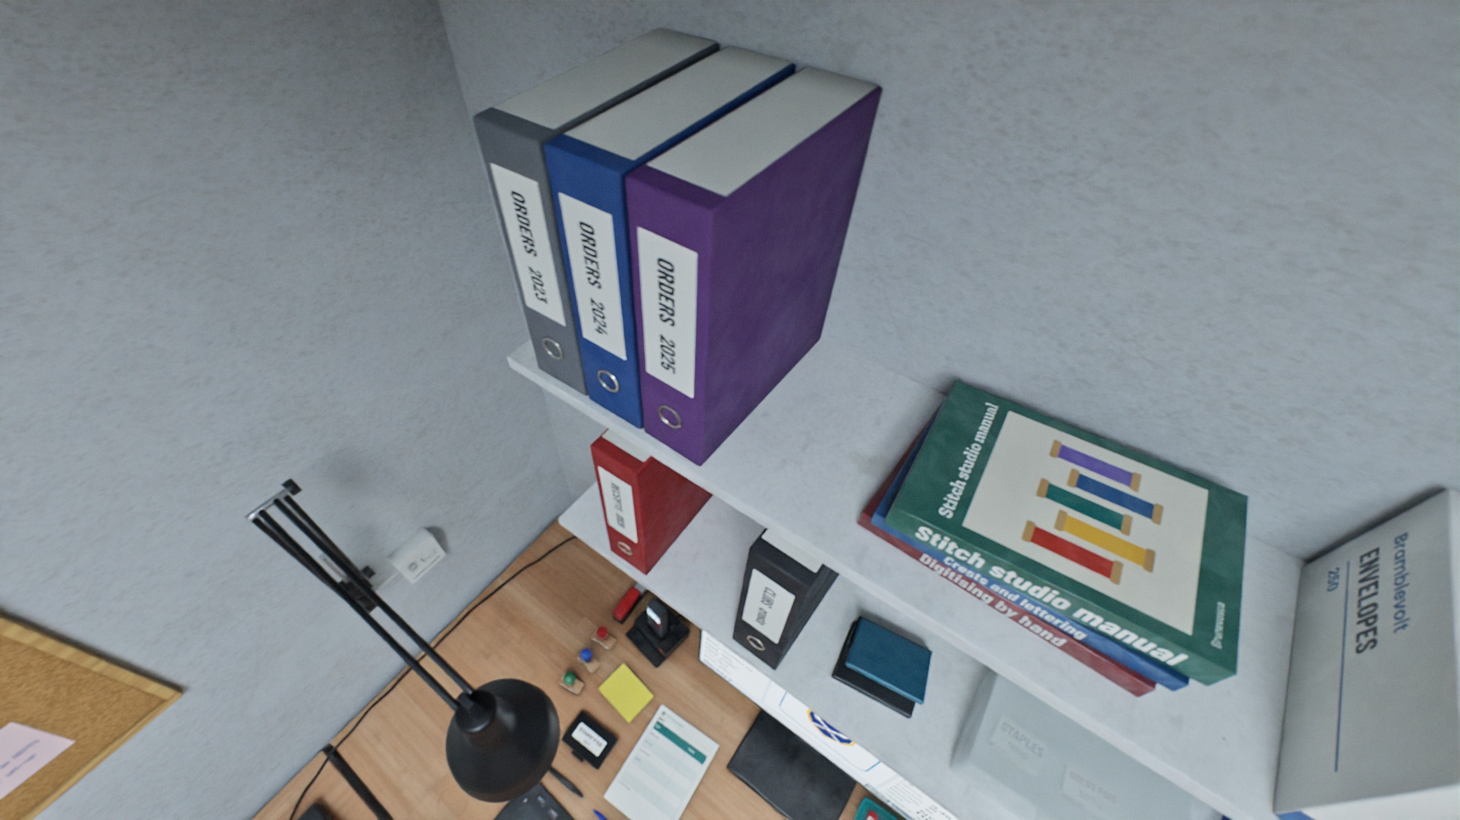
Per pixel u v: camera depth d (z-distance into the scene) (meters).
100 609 0.779
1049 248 0.493
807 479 0.584
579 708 1.322
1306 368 0.436
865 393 0.655
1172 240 0.437
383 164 0.799
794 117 0.454
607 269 0.479
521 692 0.757
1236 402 0.479
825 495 0.572
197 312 0.705
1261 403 0.468
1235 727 0.441
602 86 0.494
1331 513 0.487
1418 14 0.311
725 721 1.302
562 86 0.494
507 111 0.465
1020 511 0.479
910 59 0.469
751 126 0.445
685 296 0.440
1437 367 0.392
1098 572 0.445
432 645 1.413
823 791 1.205
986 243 0.522
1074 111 0.425
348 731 1.297
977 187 0.497
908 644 0.805
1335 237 0.383
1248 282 0.425
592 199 0.437
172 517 0.797
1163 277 0.456
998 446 0.521
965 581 0.500
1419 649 0.372
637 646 1.396
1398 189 0.353
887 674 0.756
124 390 0.683
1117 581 0.441
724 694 1.338
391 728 1.300
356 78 0.722
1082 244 0.476
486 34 0.739
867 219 0.578
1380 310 0.391
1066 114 0.429
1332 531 0.495
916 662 0.781
